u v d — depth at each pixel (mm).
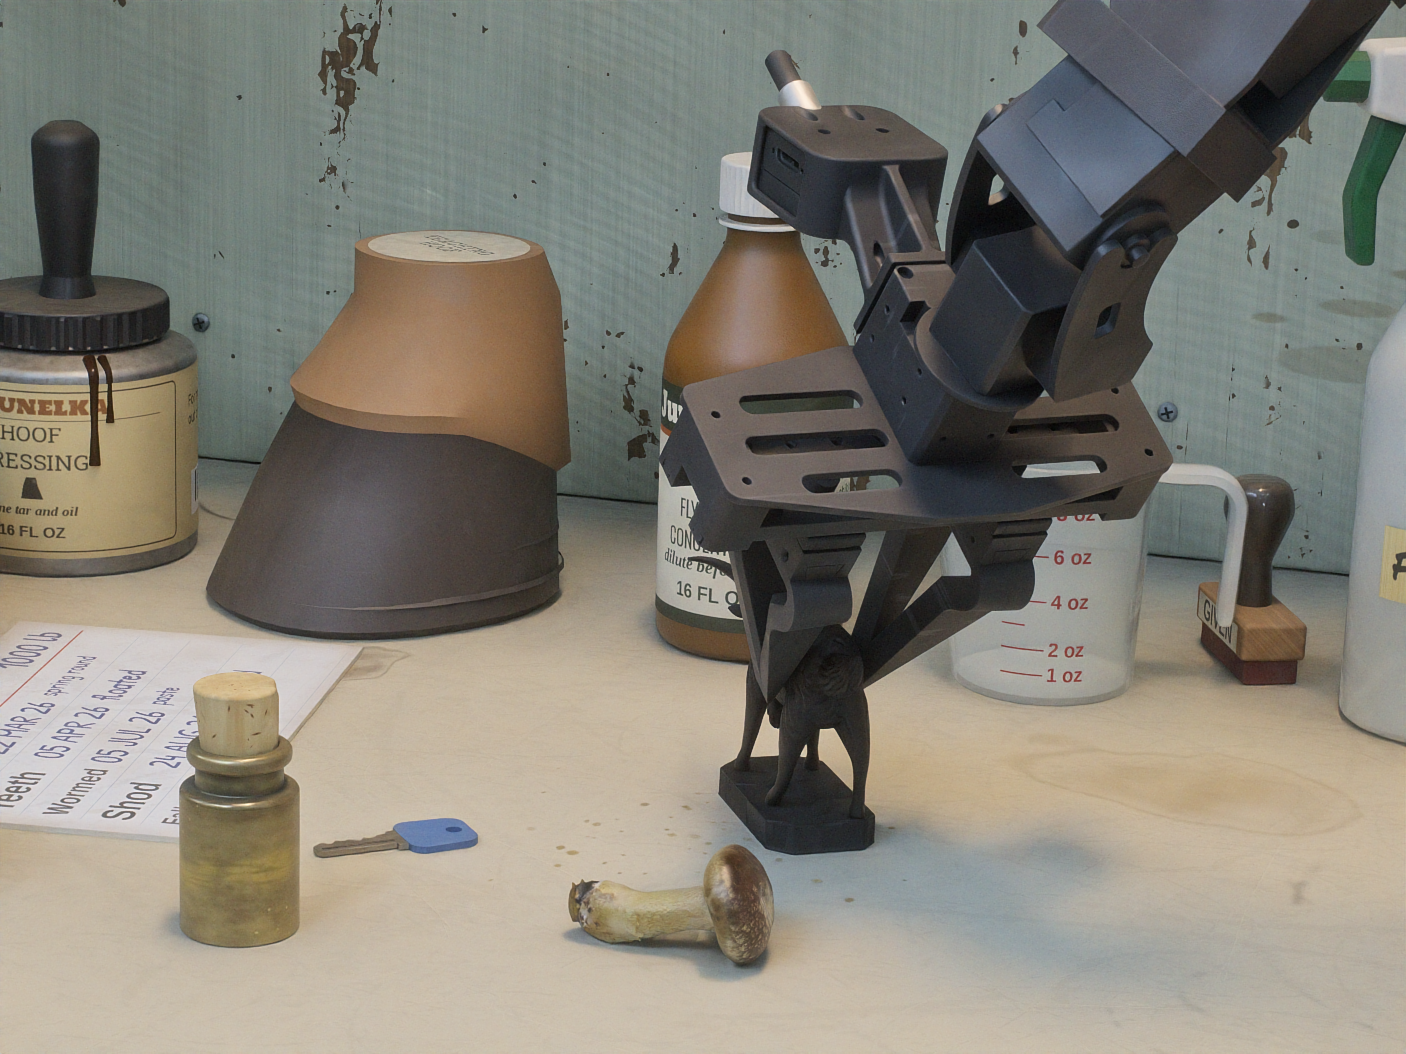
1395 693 1279
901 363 1032
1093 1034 986
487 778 1171
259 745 1018
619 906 1030
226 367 1540
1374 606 1230
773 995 1005
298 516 1319
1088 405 1075
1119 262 959
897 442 1037
